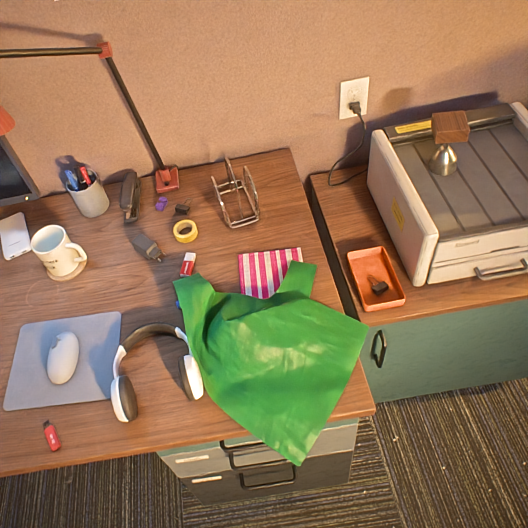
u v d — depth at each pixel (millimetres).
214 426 872
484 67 1204
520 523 1295
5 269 1200
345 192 1333
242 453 1054
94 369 980
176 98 1176
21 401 962
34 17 996
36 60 1066
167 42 1067
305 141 1321
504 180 1060
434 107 1281
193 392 864
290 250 1088
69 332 1025
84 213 1258
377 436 1490
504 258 1047
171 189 1275
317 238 1102
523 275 1088
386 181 1144
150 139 1173
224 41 1079
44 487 1558
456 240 985
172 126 1236
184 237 1145
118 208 1272
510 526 1295
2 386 995
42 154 1259
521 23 1124
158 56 1089
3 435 927
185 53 1091
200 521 1423
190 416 891
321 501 1405
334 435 1028
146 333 1001
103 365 982
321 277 1034
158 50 1078
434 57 1167
